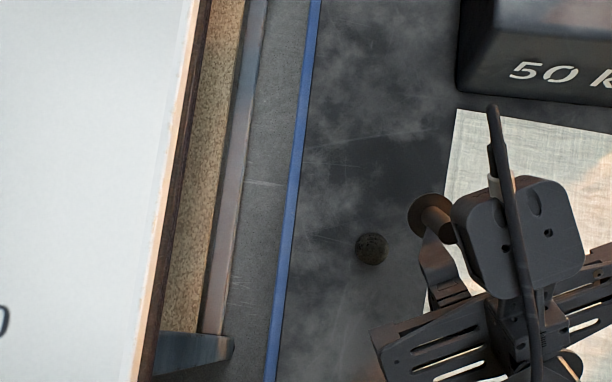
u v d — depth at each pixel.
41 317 0.357
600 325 0.378
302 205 0.677
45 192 0.372
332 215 0.674
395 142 0.691
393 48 0.714
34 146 0.378
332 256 0.665
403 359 0.359
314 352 0.645
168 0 0.398
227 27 1.131
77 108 0.383
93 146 0.378
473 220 0.288
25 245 0.366
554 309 0.324
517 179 0.305
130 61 0.389
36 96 0.385
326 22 0.721
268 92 1.342
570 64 0.605
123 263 0.363
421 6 0.725
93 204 0.370
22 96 0.385
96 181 0.373
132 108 0.383
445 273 0.387
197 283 1.035
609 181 0.680
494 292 0.293
